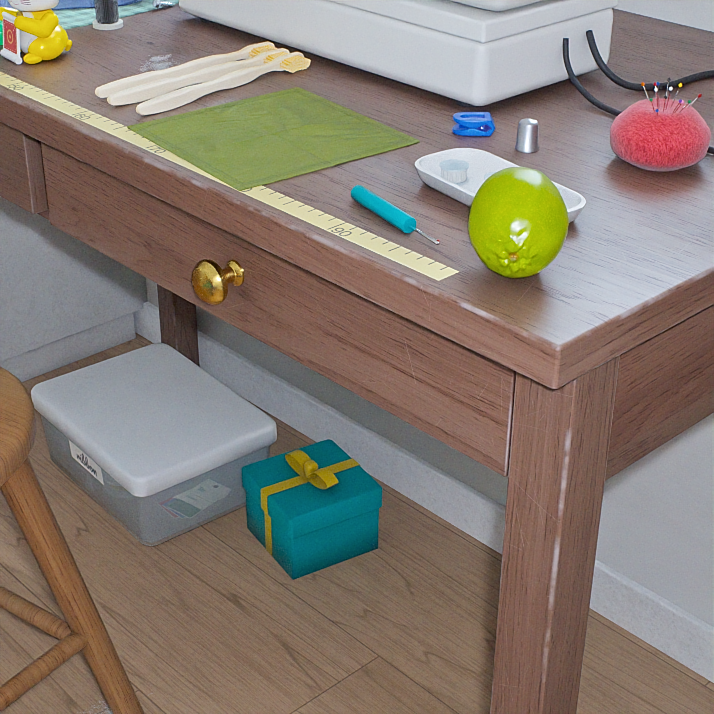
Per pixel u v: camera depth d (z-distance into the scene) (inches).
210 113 40.30
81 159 39.68
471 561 67.68
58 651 50.69
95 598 64.95
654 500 59.42
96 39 47.57
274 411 79.62
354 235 32.39
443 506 70.37
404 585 65.96
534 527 31.63
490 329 28.81
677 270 30.76
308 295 35.41
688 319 32.67
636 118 35.86
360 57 43.22
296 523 64.45
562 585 32.14
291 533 64.64
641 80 43.61
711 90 42.71
